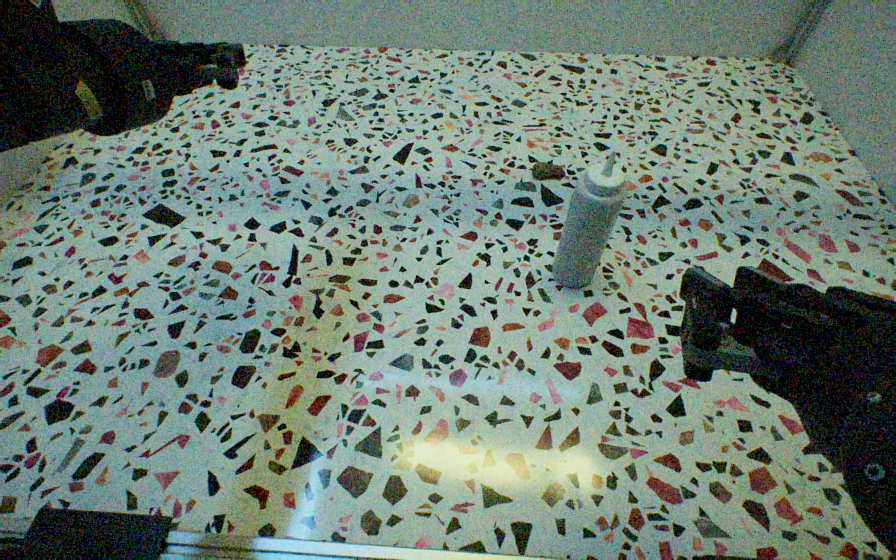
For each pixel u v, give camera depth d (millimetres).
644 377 543
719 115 849
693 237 673
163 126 838
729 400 526
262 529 451
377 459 490
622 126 831
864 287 618
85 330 585
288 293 617
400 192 732
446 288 621
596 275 633
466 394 532
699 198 721
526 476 479
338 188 738
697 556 436
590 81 918
